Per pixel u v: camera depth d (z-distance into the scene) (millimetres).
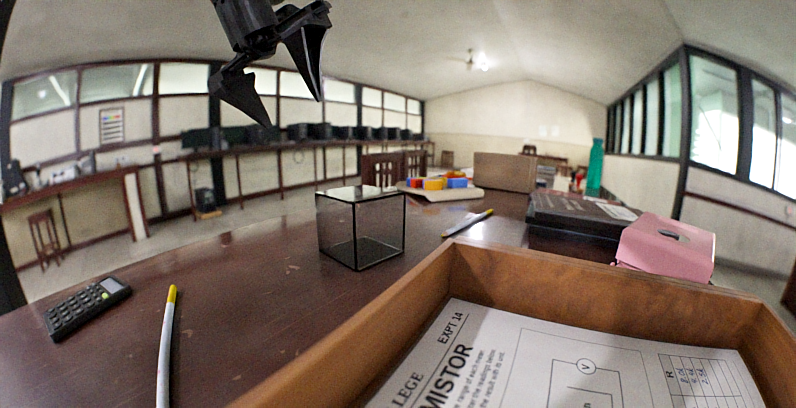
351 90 6839
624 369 118
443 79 6312
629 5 1378
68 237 1548
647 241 205
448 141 8377
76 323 115
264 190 4250
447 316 196
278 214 3186
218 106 3181
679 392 82
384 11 2879
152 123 2392
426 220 467
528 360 145
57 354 77
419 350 161
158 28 1655
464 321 189
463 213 516
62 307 115
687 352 108
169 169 2779
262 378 137
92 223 1861
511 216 503
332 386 106
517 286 200
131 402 85
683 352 110
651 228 218
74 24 702
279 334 179
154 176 2602
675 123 2047
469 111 7733
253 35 203
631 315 150
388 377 139
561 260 184
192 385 117
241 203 3383
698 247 160
